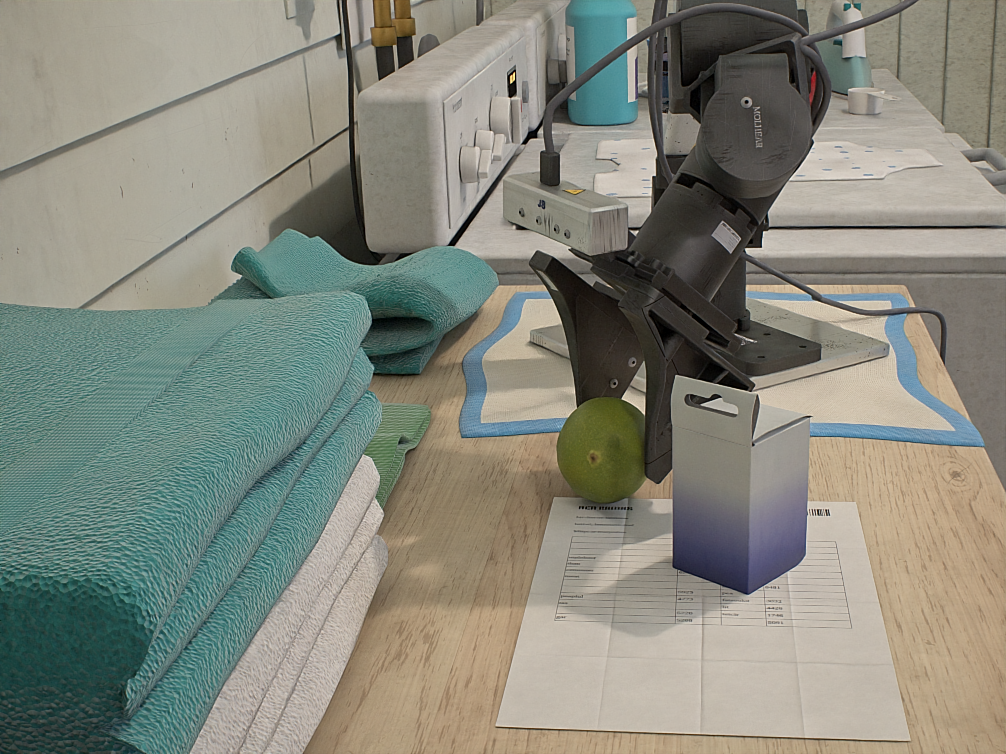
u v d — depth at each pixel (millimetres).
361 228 1558
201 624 476
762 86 745
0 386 585
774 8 814
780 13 812
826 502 841
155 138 1132
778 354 1042
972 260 1333
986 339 1355
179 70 1170
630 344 882
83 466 496
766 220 1069
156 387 576
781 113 743
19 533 436
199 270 1232
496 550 800
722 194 815
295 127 1506
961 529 800
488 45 1728
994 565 757
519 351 1142
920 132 1831
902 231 1418
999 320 1347
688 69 822
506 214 812
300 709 603
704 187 809
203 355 625
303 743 594
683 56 818
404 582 767
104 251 1028
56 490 473
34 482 482
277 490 563
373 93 1363
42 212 937
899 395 1010
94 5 1015
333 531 652
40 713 417
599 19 2064
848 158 1667
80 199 994
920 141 1768
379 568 744
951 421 957
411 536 822
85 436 526
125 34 1066
